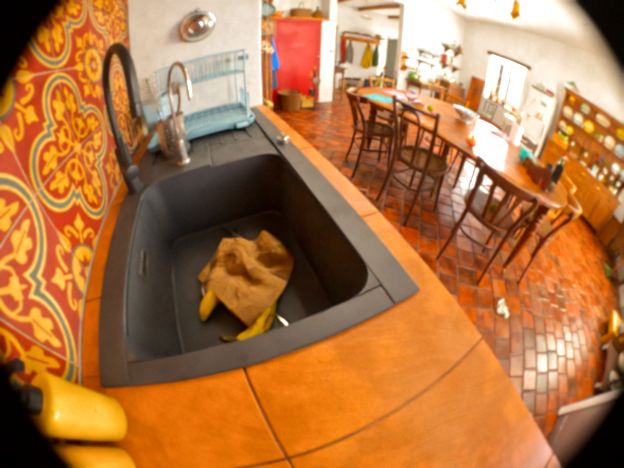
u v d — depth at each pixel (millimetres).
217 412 175
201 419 164
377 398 200
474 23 2812
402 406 191
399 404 192
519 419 126
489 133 1466
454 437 143
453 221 1757
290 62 3434
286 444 157
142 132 744
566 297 1065
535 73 2203
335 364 234
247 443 152
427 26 3048
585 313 877
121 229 358
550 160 2560
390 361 234
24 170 100
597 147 1469
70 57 142
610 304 797
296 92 3367
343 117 3481
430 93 4381
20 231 95
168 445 123
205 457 126
